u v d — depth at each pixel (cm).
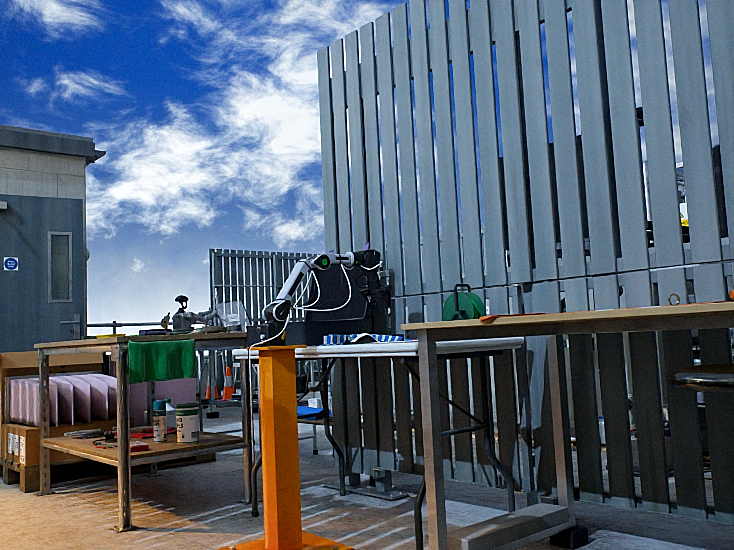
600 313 165.4
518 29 283.9
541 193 271.4
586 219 268.7
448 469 304.1
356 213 355.0
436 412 211.6
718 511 219.0
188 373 317.1
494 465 269.2
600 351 250.8
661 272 234.6
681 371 130.0
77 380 432.2
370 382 343.8
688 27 229.8
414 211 323.7
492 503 316.6
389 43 339.8
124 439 309.1
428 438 210.5
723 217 540.8
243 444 342.6
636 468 368.0
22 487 395.5
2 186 562.4
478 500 323.5
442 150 311.3
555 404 254.4
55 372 459.9
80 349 344.8
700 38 227.3
